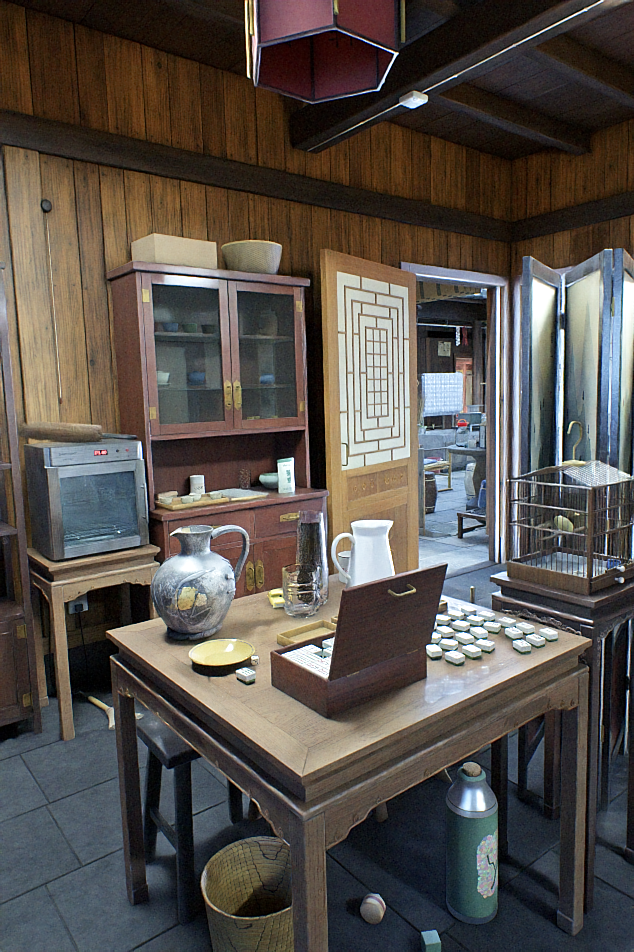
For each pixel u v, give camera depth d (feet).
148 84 10.154
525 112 12.719
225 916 4.561
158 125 10.304
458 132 13.873
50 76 9.280
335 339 11.465
